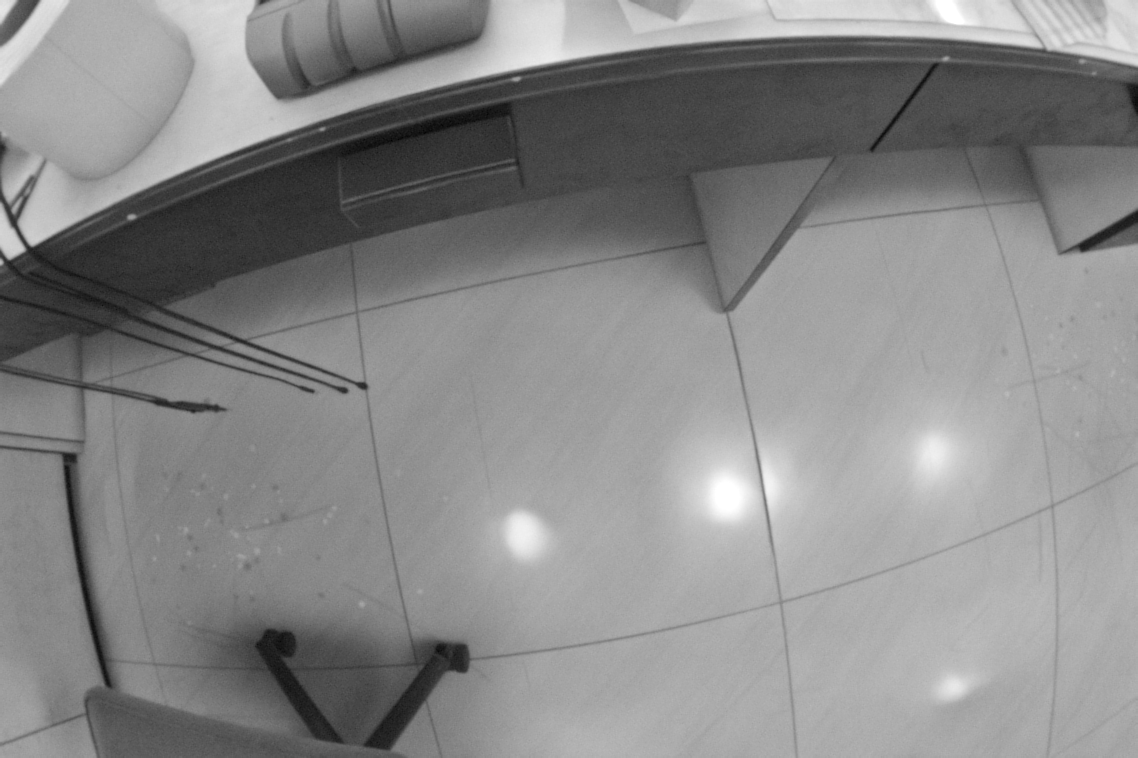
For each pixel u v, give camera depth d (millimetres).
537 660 953
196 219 338
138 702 517
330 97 275
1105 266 973
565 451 1000
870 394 978
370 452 1021
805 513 959
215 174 287
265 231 382
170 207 313
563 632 957
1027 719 852
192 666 983
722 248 929
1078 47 257
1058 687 854
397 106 276
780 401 988
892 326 991
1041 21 257
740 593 948
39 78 187
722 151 398
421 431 1019
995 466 941
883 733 885
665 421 997
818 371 990
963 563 922
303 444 1030
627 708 931
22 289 335
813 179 526
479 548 986
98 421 1068
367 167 315
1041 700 855
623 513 980
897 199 1024
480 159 311
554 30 272
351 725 951
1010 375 962
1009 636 889
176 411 1056
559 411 1010
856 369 986
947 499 941
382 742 827
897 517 945
